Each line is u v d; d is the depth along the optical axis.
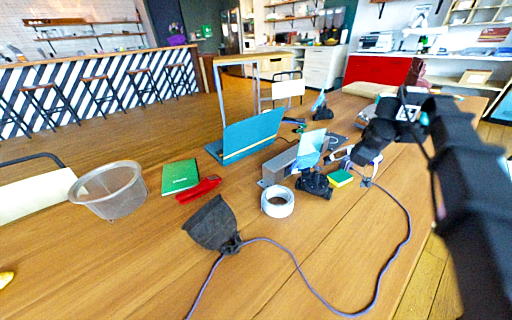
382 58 2.983
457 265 0.139
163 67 4.102
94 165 2.255
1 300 0.448
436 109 0.296
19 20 4.185
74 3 4.583
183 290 0.440
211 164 0.857
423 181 0.681
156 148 2.501
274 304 0.406
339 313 0.383
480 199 0.142
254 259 0.489
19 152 2.668
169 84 4.323
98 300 0.435
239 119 3.137
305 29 4.273
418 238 0.507
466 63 2.673
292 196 0.604
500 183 0.165
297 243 0.517
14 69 2.850
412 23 2.694
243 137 0.766
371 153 0.455
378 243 0.502
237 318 0.391
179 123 3.165
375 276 0.438
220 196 0.508
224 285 0.443
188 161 0.869
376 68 3.113
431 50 2.602
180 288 0.444
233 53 5.609
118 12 5.145
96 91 3.580
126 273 0.481
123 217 0.634
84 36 4.734
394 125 0.406
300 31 4.385
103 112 3.792
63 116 3.432
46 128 3.356
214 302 0.417
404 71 2.844
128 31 5.281
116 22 4.999
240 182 0.742
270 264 0.476
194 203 0.666
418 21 2.653
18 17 4.161
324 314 0.387
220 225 0.455
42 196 0.886
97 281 0.470
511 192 0.156
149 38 5.552
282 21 4.631
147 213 0.642
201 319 0.393
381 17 3.188
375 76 3.162
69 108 3.179
